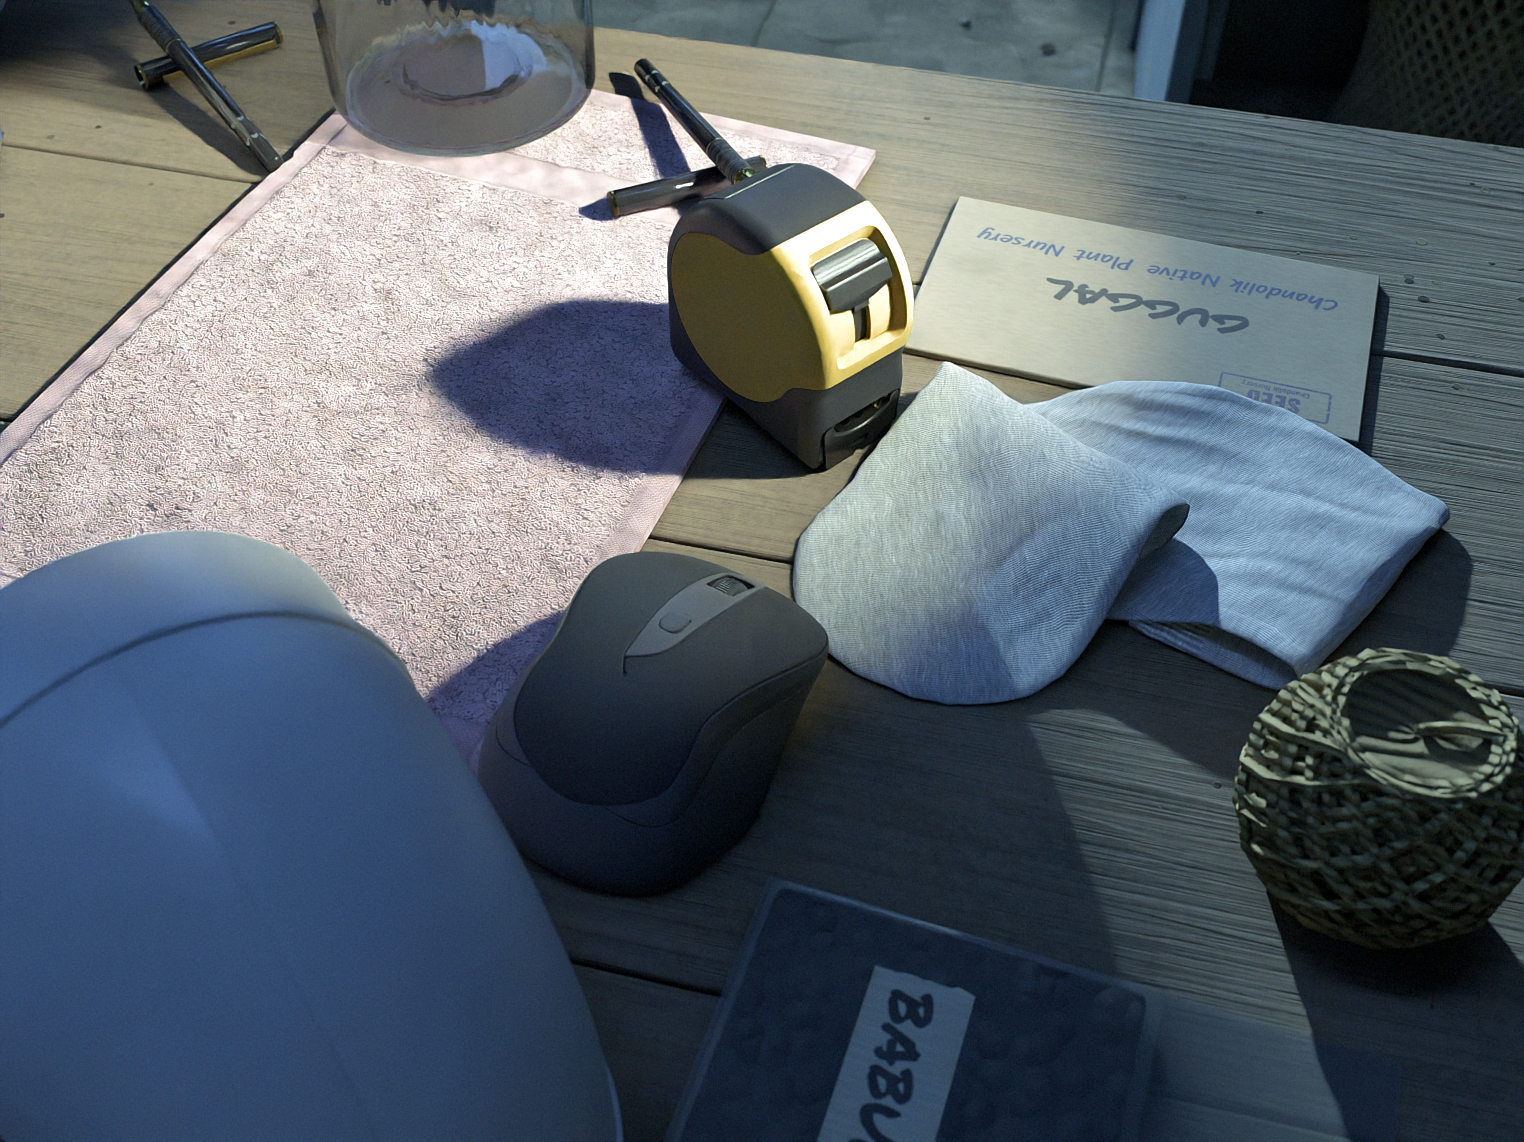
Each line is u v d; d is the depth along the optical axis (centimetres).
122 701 28.1
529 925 30.6
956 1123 36.4
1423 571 48.8
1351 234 60.1
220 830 27.2
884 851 42.1
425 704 32.4
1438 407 53.7
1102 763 44.0
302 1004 26.8
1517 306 57.3
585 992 39.4
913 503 50.1
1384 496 49.9
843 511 50.1
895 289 49.0
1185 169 62.9
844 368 48.6
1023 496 48.9
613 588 42.9
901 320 49.5
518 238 59.1
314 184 61.3
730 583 44.5
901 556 48.8
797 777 43.6
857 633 46.7
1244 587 46.9
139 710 28.0
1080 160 63.3
